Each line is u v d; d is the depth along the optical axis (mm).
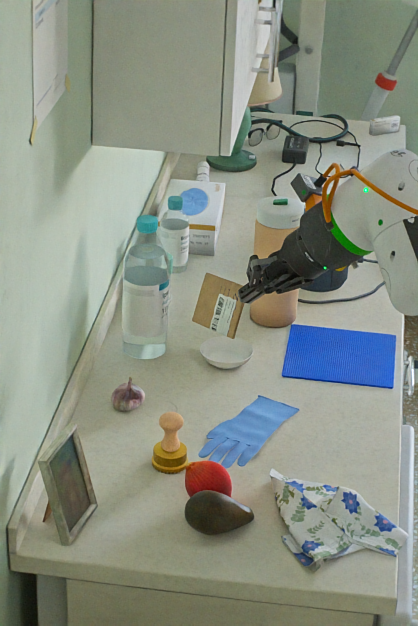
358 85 4341
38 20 1857
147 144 2319
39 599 2075
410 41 3880
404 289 1783
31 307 2013
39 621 2098
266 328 2641
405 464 2348
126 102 2287
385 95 3959
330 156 3444
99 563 1994
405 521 2203
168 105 2280
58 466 2010
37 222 1995
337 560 2023
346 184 1885
